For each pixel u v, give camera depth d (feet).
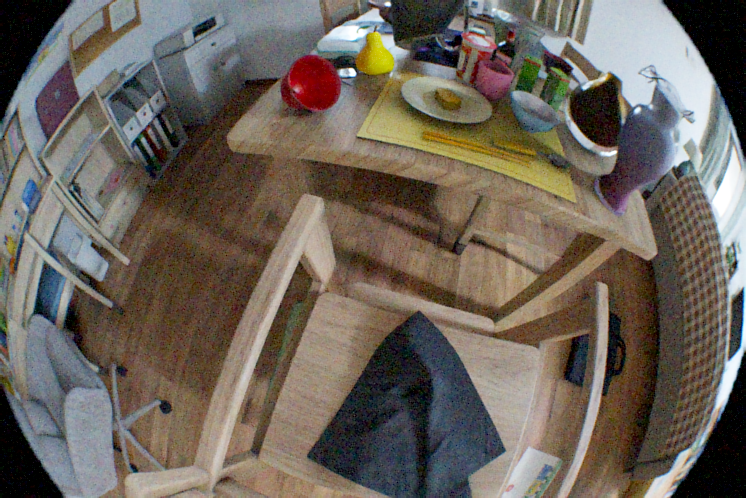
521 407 1.176
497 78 1.216
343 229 3.786
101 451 0.847
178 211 3.985
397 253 3.623
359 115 1.301
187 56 3.433
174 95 4.321
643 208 1.110
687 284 1.736
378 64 1.408
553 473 2.070
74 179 2.576
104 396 1.265
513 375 1.268
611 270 3.482
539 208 1.108
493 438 1.105
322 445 1.118
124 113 3.016
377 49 1.357
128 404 2.412
